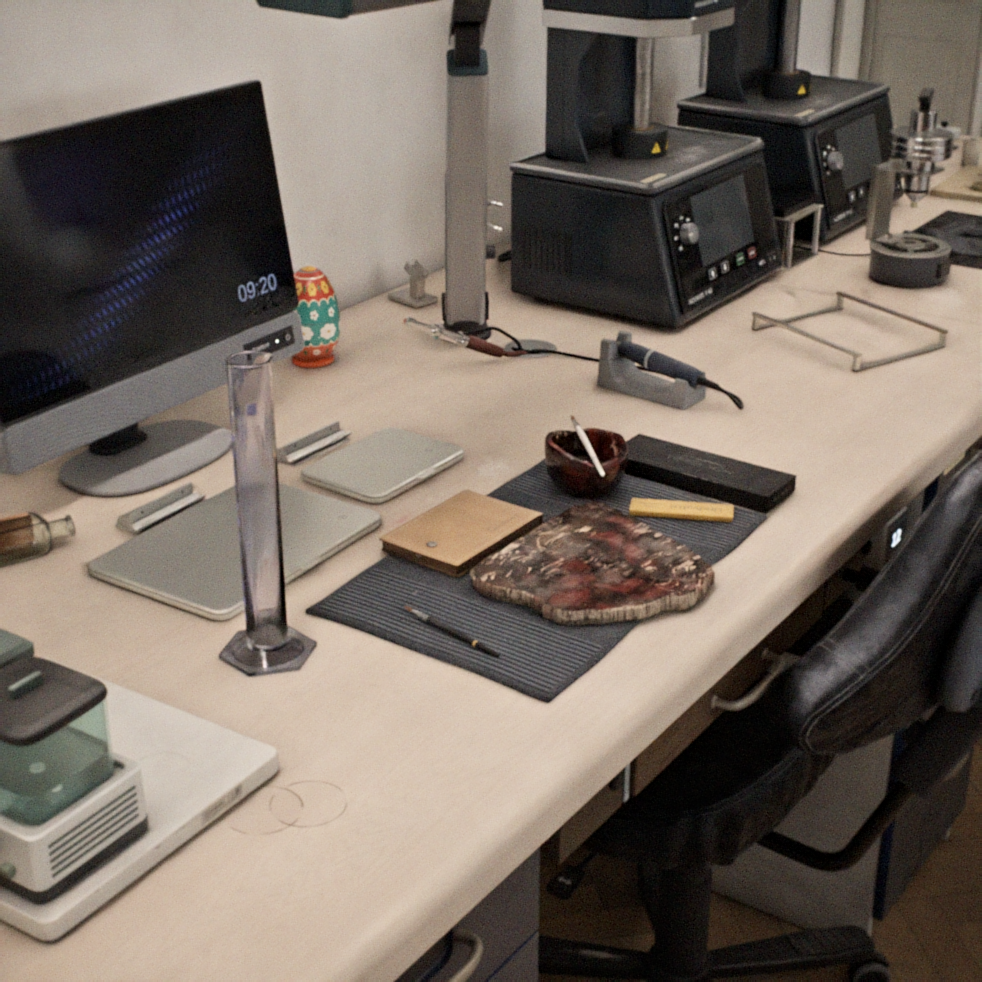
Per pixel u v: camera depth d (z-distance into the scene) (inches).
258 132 83.37
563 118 102.90
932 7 192.46
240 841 54.89
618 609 67.56
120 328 77.27
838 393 91.57
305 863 53.83
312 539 74.03
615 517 75.26
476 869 54.34
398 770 58.62
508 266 112.92
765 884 107.37
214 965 49.39
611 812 66.84
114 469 81.38
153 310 78.84
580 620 67.51
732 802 80.93
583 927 107.15
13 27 78.44
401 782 57.96
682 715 69.89
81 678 51.57
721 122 117.85
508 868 56.08
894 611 71.15
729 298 106.67
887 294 107.45
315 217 100.35
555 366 95.39
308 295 93.11
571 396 91.15
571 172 100.27
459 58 87.32
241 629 67.73
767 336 100.07
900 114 199.14
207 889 52.62
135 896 52.30
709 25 99.21
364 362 95.98
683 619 68.50
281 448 82.95
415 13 103.54
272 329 85.82
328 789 57.57
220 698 62.94
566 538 73.32
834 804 101.84
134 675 64.45
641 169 101.75
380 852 54.36
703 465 80.39
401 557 73.03
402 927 51.43
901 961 104.15
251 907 51.82
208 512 76.55
